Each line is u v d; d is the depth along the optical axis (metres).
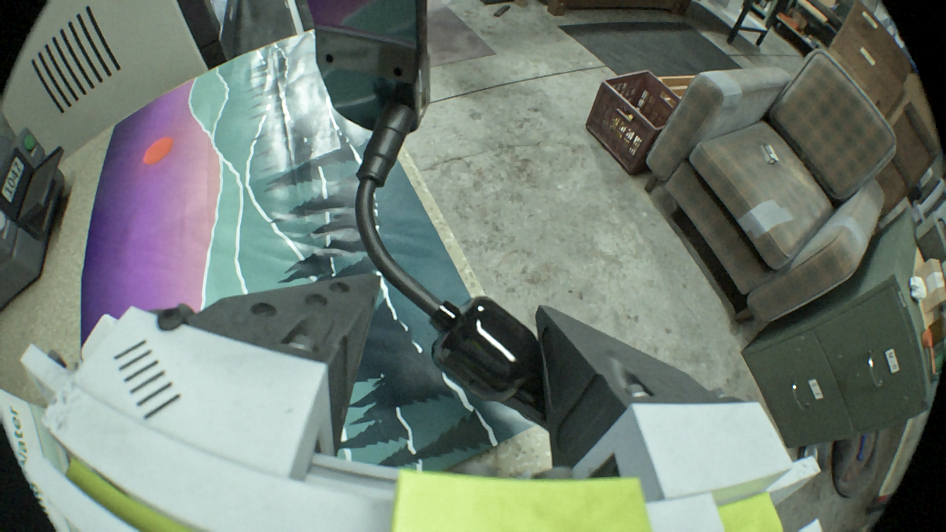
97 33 0.206
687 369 1.048
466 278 0.196
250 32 0.442
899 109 0.958
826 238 0.669
